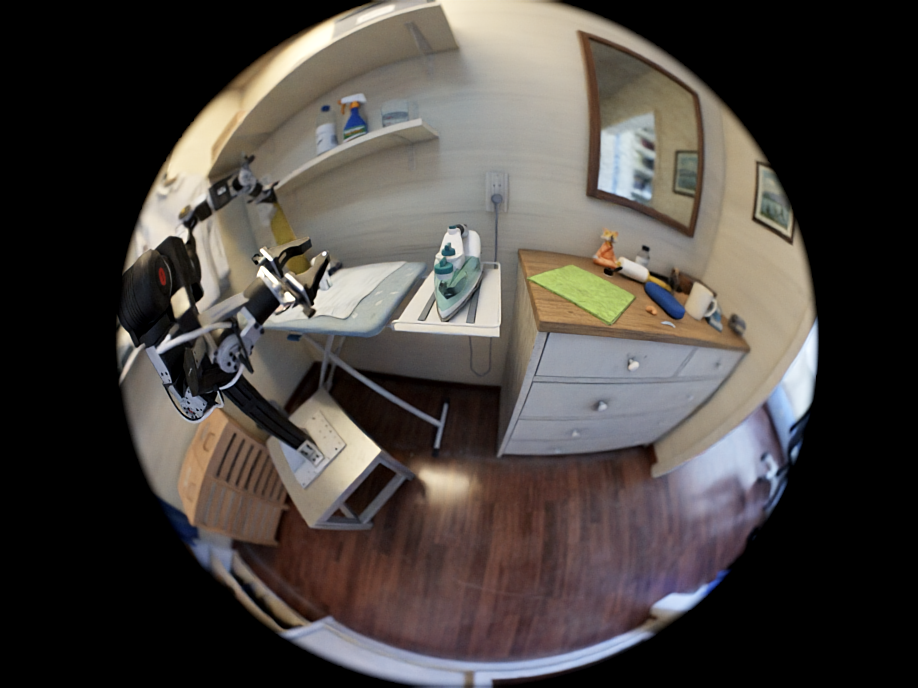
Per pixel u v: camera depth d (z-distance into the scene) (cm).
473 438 101.8
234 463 34.3
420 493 78.1
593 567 36.9
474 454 94.7
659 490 56.1
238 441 40.3
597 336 33.9
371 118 34.1
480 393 124.7
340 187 53.0
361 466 49.0
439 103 31.9
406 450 96.1
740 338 24.3
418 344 106.0
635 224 47.9
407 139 38.4
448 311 37.7
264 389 86.5
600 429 61.6
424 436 103.0
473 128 38.4
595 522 56.7
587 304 35.0
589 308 33.9
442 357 110.3
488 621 22.5
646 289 40.3
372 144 35.6
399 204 58.7
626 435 66.7
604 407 46.2
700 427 43.3
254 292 14.5
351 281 55.0
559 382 45.3
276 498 50.2
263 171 38.4
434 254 71.4
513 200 54.1
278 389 99.4
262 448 53.2
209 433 26.4
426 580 42.1
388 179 52.1
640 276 45.0
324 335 114.4
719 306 35.0
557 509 67.2
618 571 29.1
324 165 38.9
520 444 75.8
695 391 41.1
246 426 65.9
